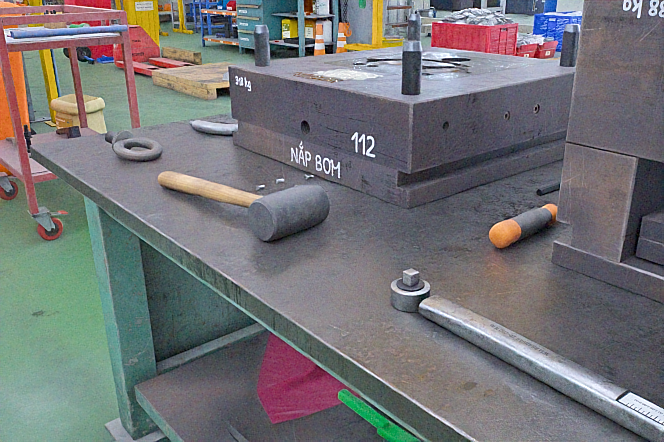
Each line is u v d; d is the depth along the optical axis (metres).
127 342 1.433
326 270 0.763
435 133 0.942
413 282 0.670
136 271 1.397
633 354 0.593
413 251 0.812
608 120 0.676
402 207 0.960
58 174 1.203
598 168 0.698
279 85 1.130
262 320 0.706
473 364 0.580
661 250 0.686
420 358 0.590
